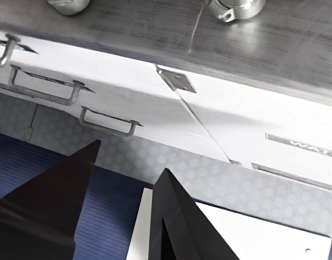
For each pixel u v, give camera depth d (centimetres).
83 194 11.0
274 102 38.4
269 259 109.6
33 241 7.5
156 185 15.2
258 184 115.4
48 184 10.5
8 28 37.4
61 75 60.1
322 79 28.1
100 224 125.2
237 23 30.4
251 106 42.7
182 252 12.0
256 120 48.4
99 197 126.8
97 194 127.0
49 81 69.4
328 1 28.9
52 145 134.6
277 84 29.3
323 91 28.0
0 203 8.9
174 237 12.7
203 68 31.2
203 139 80.0
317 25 28.8
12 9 36.3
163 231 13.7
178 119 65.9
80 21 34.0
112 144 129.0
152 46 31.9
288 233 109.5
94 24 33.6
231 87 38.2
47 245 7.6
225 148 82.7
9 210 8.7
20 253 7.3
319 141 48.4
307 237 108.0
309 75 28.4
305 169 75.7
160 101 55.9
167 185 14.4
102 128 87.1
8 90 115.9
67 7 32.8
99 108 84.0
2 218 7.6
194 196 119.5
